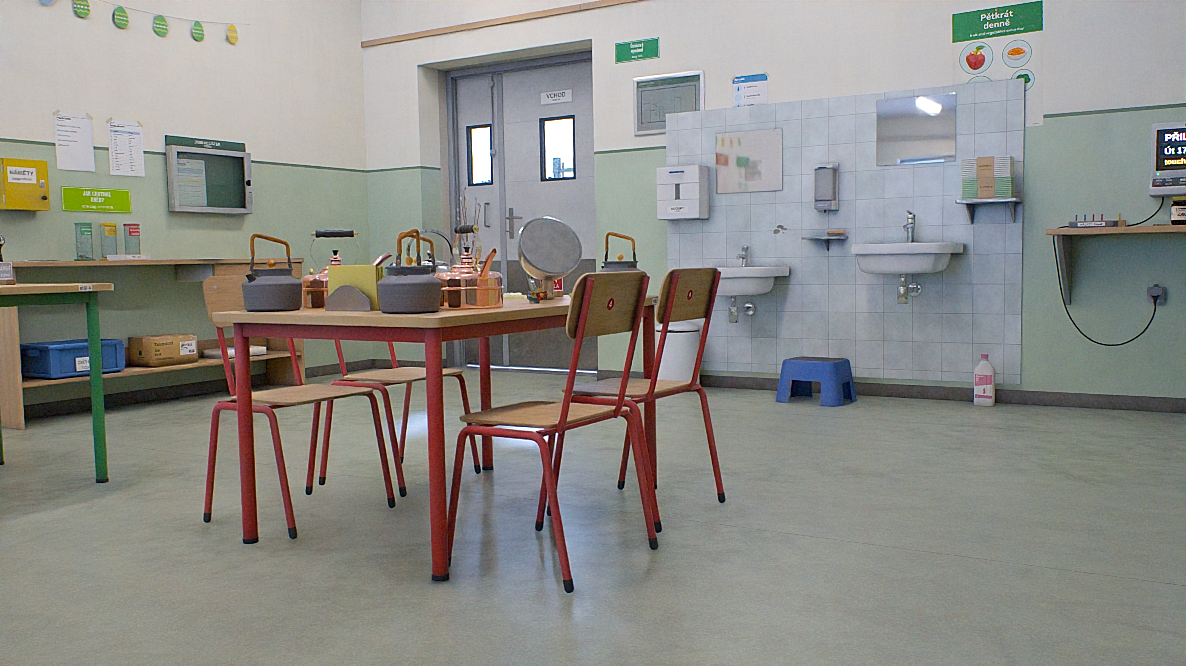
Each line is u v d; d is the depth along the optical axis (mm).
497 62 6897
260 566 2593
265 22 6446
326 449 3488
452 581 2443
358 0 7134
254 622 2189
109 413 5340
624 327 2545
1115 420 4543
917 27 5196
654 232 6074
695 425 4619
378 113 7143
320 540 2825
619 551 2666
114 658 2003
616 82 6132
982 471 3548
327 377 6820
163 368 5503
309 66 6766
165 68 5844
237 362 2767
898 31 5247
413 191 7029
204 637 2107
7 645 2082
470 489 3418
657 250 6072
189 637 2108
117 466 3923
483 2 6601
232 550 2743
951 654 1945
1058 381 4973
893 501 3145
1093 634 2032
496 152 7071
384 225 7192
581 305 2348
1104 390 4870
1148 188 4711
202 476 3708
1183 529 2774
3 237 4924
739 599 2278
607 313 2457
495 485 3471
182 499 3350
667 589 2355
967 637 2029
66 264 4994
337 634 2110
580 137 6706
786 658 1941
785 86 5584
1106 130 4784
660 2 5940
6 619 2237
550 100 6802
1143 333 4766
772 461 3786
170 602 2329
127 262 5273
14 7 5106
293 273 6235
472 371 7021
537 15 6372
